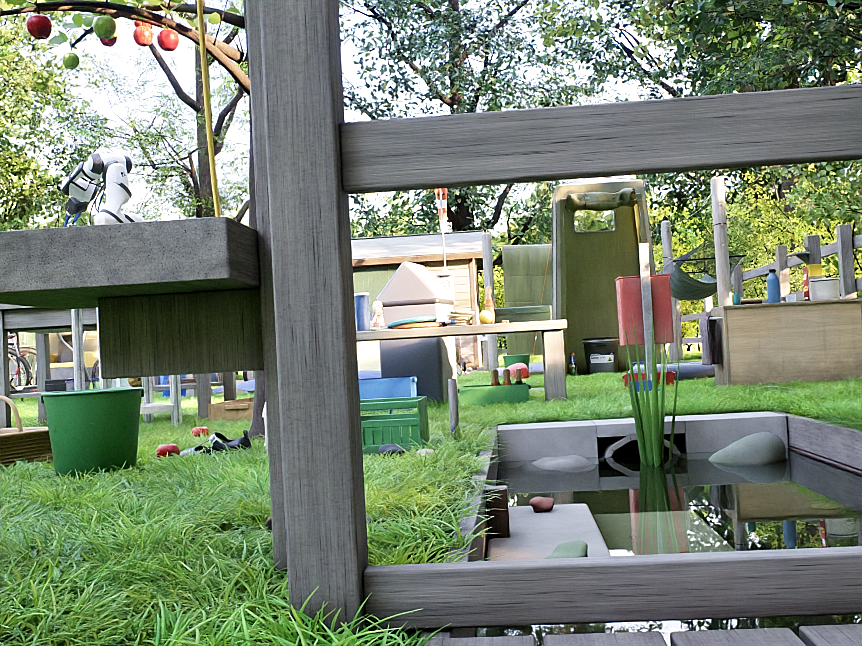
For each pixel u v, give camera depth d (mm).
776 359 5903
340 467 1127
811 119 1122
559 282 9332
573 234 10176
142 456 3218
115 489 2286
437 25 22062
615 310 10153
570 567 1123
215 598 1232
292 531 1129
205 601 1257
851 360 5869
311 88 1143
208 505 2020
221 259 1298
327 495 1127
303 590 1125
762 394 4683
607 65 22673
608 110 1140
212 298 1482
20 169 26332
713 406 4244
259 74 1456
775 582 1104
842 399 4120
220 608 1194
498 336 21660
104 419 2900
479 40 21813
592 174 1143
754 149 1126
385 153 1159
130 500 2195
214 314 1481
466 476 2523
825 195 10262
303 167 1141
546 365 5199
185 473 2804
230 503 2008
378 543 1577
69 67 4416
